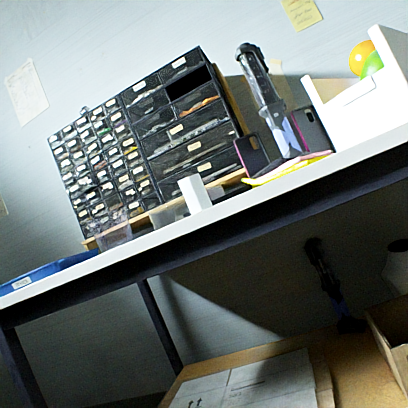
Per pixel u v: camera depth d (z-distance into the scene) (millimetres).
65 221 1505
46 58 1485
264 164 832
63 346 1562
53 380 1602
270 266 1228
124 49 1356
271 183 457
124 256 537
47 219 1538
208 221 489
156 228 1362
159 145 1160
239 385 936
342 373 821
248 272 1255
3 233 1636
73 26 1428
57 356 1580
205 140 1054
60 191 1503
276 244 1215
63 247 1519
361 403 681
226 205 479
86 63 1418
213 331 1315
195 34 1257
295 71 1153
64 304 629
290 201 486
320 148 763
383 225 1097
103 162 1086
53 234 1532
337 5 1091
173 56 1291
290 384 833
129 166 1059
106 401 1507
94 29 1395
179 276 1345
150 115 1009
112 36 1370
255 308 1255
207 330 1322
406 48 501
